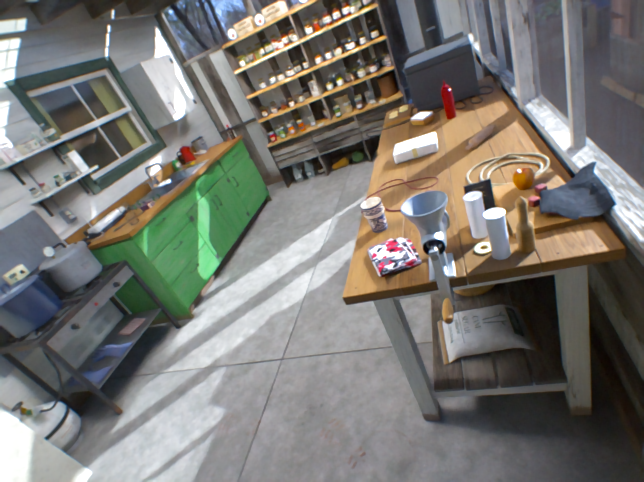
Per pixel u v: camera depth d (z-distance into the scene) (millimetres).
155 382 2637
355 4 3742
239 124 5005
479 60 3457
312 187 4648
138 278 2843
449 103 2013
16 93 2776
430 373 1808
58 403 2387
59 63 3161
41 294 2259
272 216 4380
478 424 1522
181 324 3161
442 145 1804
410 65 2204
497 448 1420
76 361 2797
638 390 1194
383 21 3770
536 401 1503
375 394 1836
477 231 1093
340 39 4199
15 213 2623
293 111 4756
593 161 1127
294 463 1707
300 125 4508
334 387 1972
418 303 2234
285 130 4967
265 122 4768
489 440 1455
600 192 996
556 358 1385
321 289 2759
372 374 1942
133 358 3020
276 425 1920
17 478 1783
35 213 2732
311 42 4276
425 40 3040
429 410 1568
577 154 1194
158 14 4381
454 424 1561
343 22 3796
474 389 1430
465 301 1798
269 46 4257
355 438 1688
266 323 2686
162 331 3192
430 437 1557
